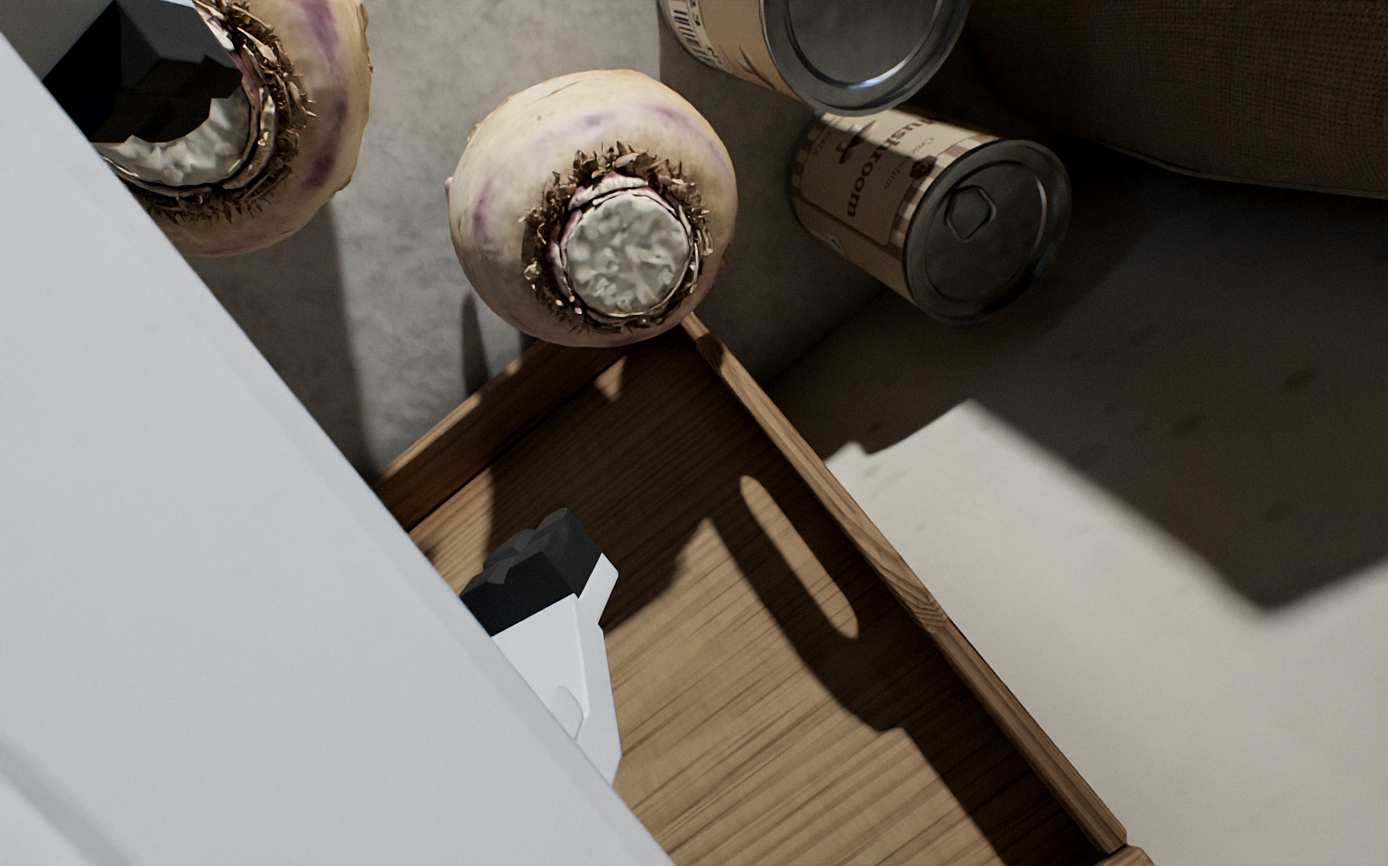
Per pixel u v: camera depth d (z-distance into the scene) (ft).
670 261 0.736
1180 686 0.806
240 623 0.188
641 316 0.764
